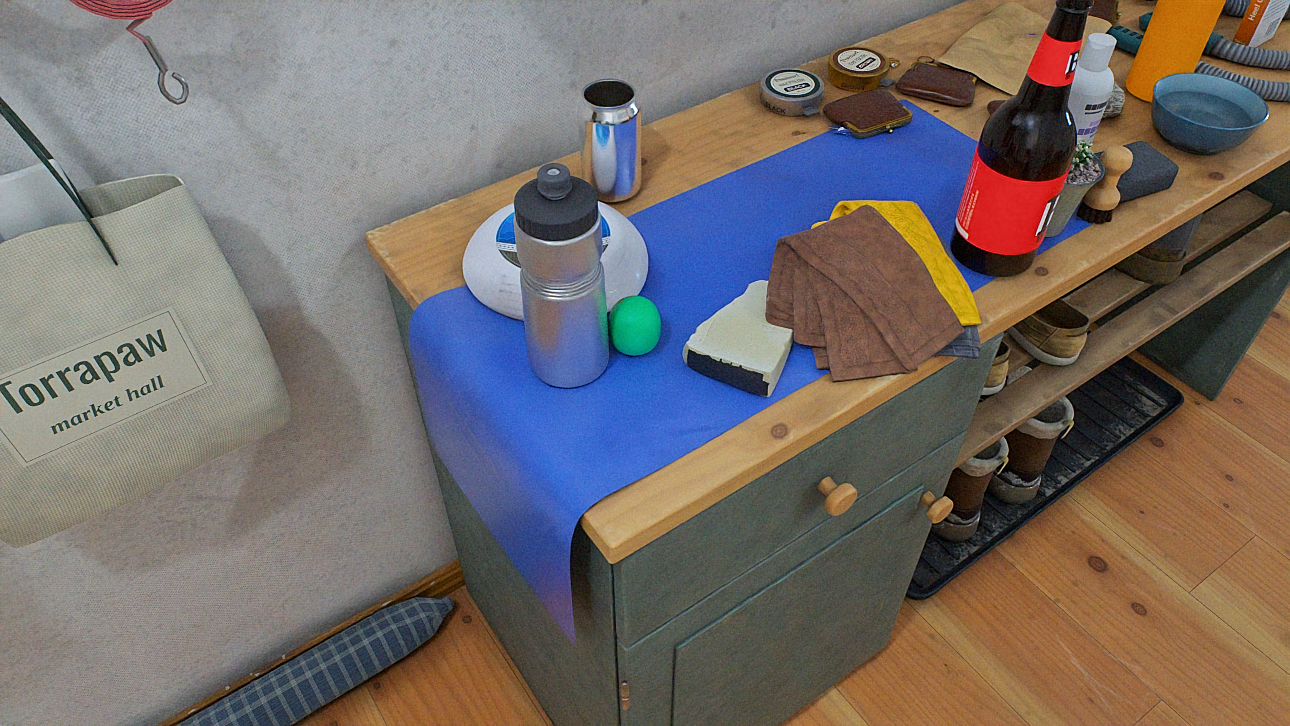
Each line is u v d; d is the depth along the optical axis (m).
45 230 0.767
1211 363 1.800
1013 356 1.337
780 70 1.207
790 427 0.833
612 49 1.095
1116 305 1.424
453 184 1.079
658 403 0.851
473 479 0.973
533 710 1.416
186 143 0.874
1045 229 0.933
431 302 0.938
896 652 1.479
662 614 0.887
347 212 1.019
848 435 0.889
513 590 1.216
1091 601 1.539
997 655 1.475
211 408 0.937
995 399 1.281
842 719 1.406
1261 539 1.620
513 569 1.159
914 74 1.218
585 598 0.922
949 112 1.184
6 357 0.792
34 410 0.825
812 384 0.868
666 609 0.885
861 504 1.017
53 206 0.780
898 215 0.960
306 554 1.311
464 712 1.414
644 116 1.187
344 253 1.049
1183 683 1.443
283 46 0.873
